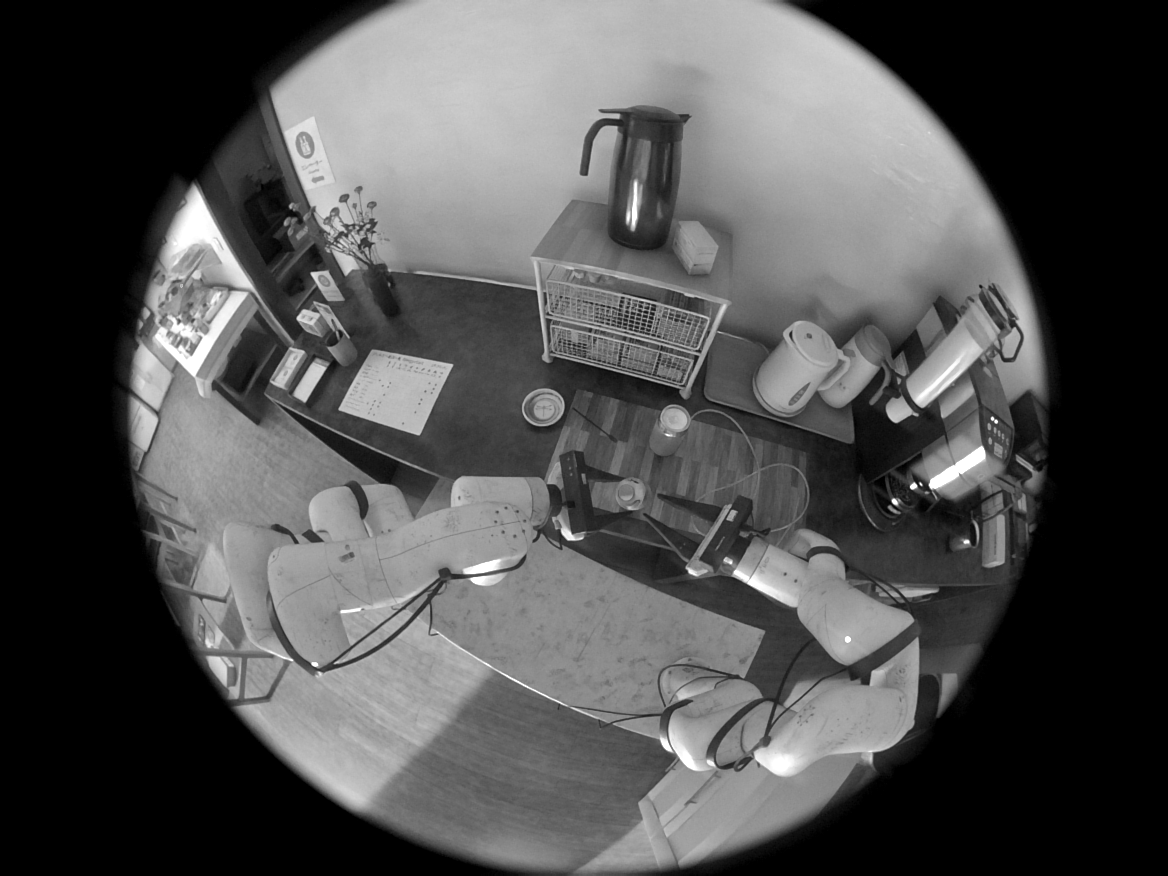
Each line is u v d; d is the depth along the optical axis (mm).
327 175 727
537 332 938
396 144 640
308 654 221
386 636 1352
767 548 479
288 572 241
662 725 392
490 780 1001
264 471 1709
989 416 331
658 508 726
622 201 536
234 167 1929
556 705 1256
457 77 466
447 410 825
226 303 1455
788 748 183
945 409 448
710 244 537
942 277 486
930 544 643
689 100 451
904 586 905
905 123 261
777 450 789
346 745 951
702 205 658
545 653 692
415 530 343
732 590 1522
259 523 1537
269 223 2910
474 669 1322
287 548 263
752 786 585
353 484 510
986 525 614
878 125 307
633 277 588
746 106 420
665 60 384
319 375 863
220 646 835
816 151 438
